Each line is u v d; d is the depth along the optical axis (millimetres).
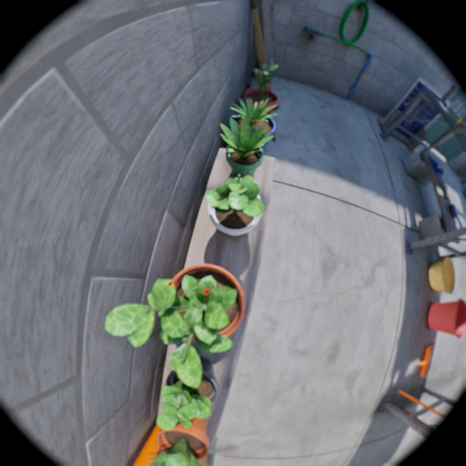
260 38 607
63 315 149
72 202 153
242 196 383
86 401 158
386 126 1035
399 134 1051
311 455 469
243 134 509
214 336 208
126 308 168
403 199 891
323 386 622
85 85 104
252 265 575
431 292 695
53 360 118
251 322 737
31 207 97
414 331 640
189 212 658
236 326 368
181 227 601
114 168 215
